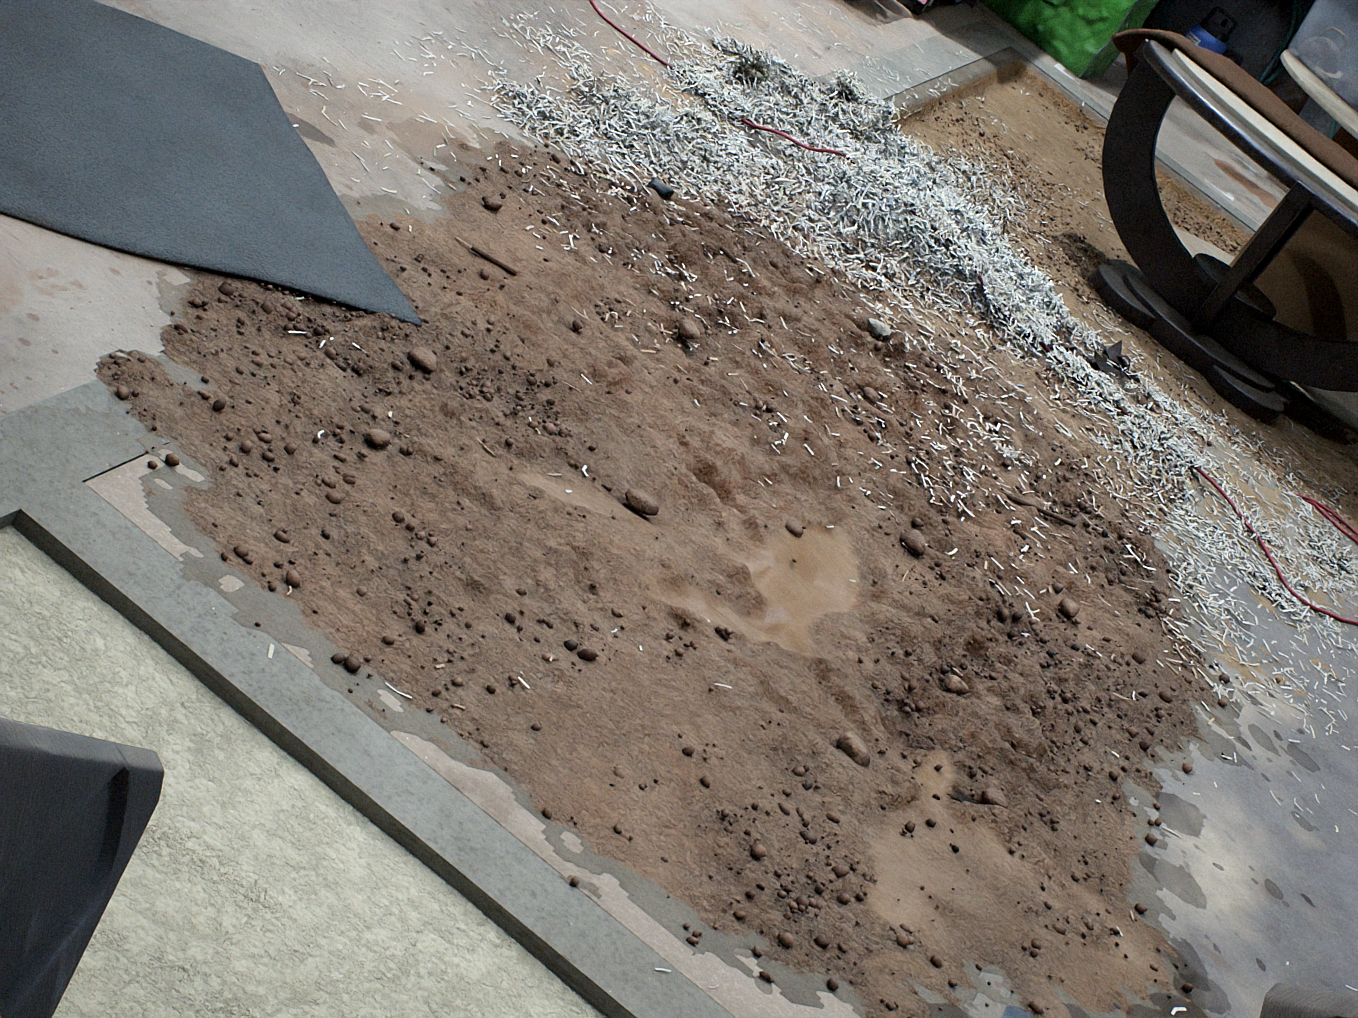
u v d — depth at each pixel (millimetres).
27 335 2433
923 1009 2388
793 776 2608
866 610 3012
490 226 3350
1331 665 3924
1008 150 5652
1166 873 2955
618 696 2529
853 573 3110
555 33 4225
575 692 2474
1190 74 4927
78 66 2988
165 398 2482
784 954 2326
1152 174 5103
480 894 2138
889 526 3275
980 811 2754
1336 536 4513
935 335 4058
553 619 2580
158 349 2561
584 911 2198
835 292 3990
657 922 2251
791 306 3752
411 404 2768
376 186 3240
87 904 119
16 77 2865
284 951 1947
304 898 2013
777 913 2375
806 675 2776
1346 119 5247
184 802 2026
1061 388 4274
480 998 2049
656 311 3441
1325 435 5249
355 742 2202
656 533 2863
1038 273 4612
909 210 4342
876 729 2787
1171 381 4887
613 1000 2121
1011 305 4411
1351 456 5232
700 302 3544
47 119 2825
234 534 2358
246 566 2326
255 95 3233
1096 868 2855
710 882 2354
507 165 3578
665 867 2327
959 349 4050
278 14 3534
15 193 2639
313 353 2736
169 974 1865
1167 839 3039
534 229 3432
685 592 2783
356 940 2012
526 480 2788
